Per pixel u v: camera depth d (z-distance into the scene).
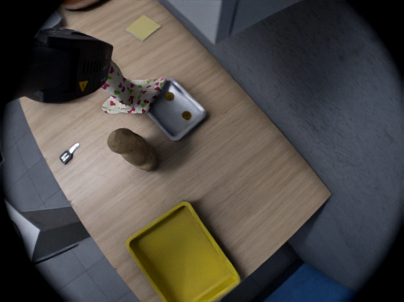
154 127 0.442
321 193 0.439
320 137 0.360
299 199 0.432
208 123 0.454
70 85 0.220
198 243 0.393
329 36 0.219
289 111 0.391
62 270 1.126
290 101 0.368
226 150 0.443
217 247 0.370
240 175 0.434
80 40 0.194
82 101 0.442
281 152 0.452
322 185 0.443
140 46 0.485
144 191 0.410
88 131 0.428
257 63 0.375
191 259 0.385
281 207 0.425
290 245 1.200
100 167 0.413
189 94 0.446
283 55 0.307
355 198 0.375
